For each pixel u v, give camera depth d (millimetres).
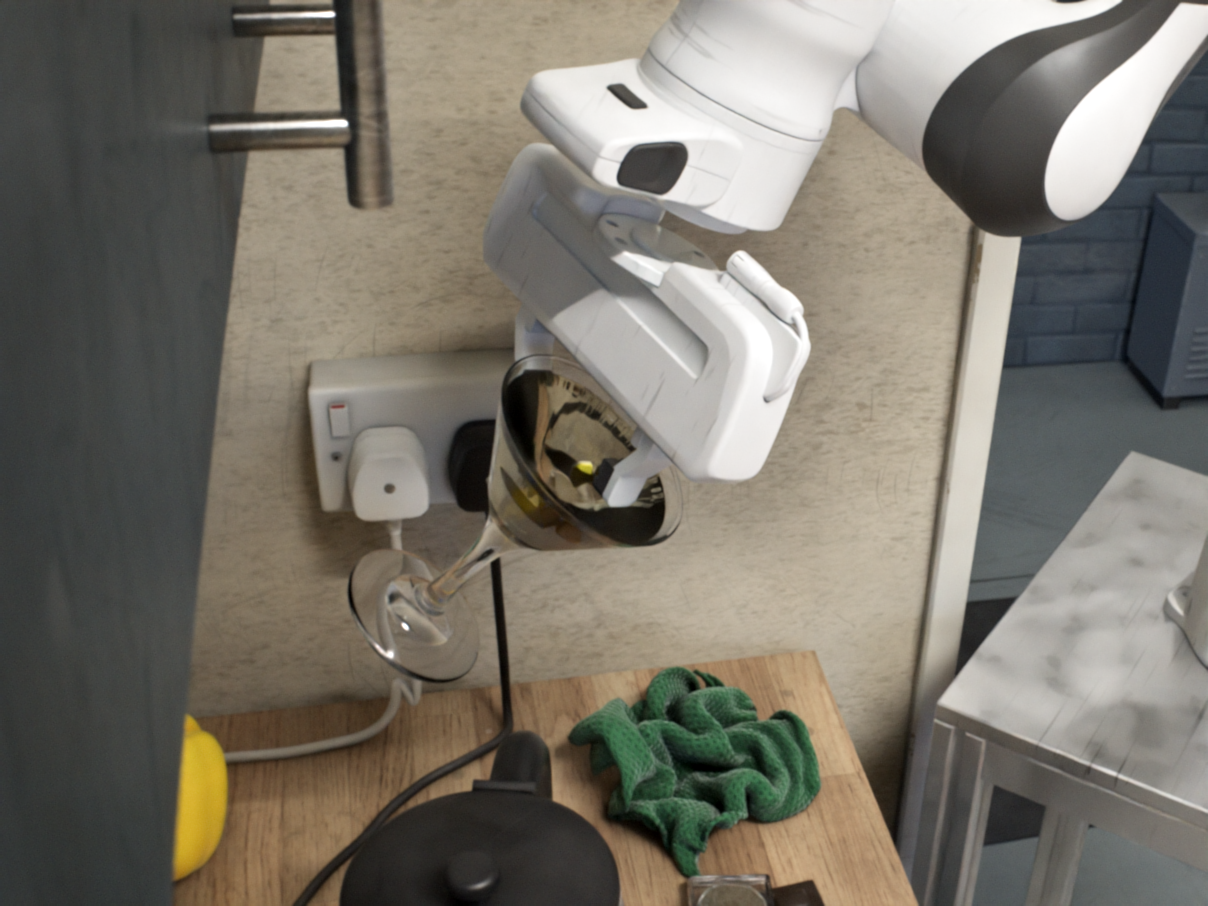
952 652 1205
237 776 975
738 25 638
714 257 971
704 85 646
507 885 641
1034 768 1064
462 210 902
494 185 900
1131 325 3538
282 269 887
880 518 1126
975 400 1079
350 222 885
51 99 192
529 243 748
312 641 1034
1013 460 3168
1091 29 653
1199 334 3316
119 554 218
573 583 1074
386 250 901
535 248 745
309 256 888
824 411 1060
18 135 173
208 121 368
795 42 641
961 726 1073
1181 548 1264
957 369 1071
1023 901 2182
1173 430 3342
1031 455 3192
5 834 145
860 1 641
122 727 209
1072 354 3533
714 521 1082
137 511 236
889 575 1158
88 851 180
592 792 1003
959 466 1106
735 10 636
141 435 245
